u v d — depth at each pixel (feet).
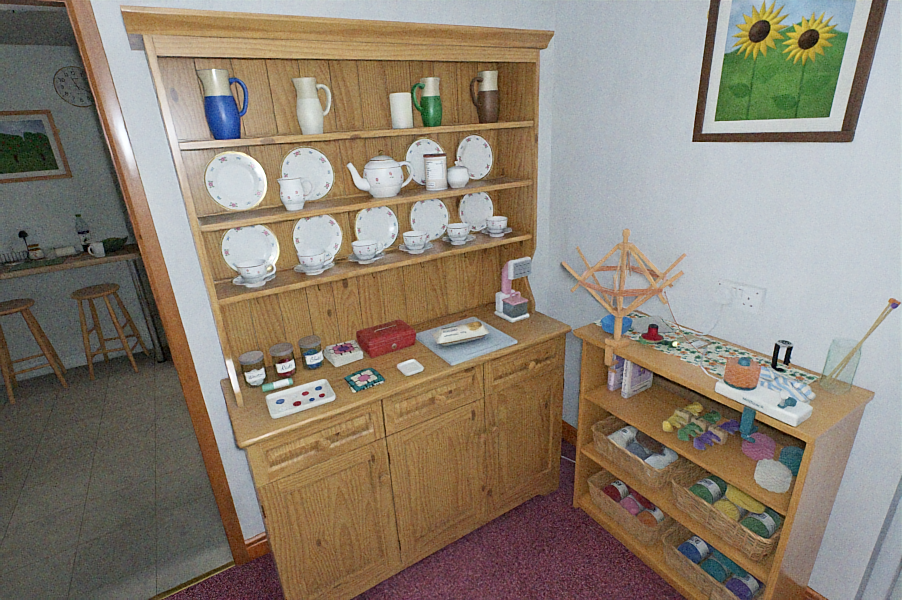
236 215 4.598
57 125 10.676
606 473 6.809
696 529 5.088
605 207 6.417
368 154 5.492
